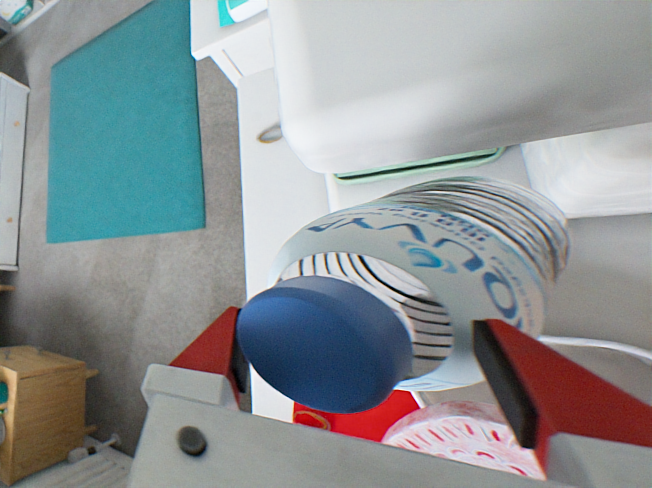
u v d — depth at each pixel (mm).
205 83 1364
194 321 1252
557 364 70
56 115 2013
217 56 529
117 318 1497
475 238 96
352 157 172
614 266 254
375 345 76
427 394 302
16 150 2143
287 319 90
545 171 235
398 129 147
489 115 131
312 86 165
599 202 223
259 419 73
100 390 1505
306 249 115
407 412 316
